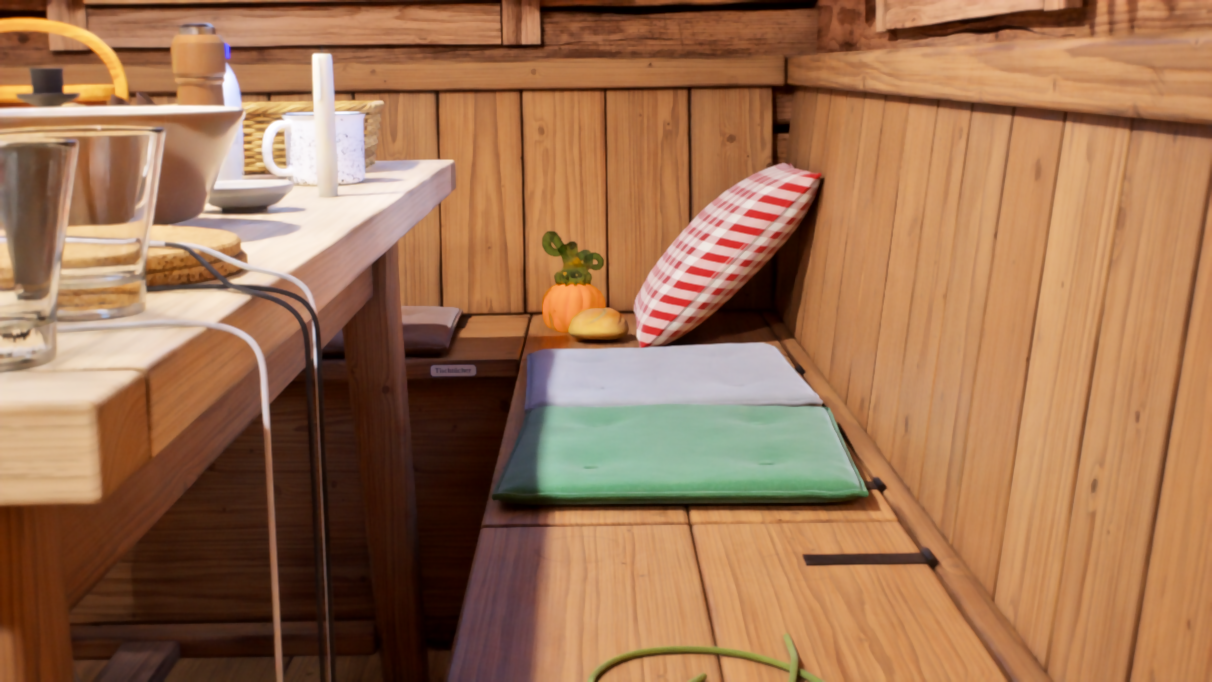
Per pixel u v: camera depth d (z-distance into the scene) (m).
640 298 2.456
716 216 2.396
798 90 2.675
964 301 1.412
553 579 1.315
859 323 1.909
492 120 2.704
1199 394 0.874
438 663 2.361
